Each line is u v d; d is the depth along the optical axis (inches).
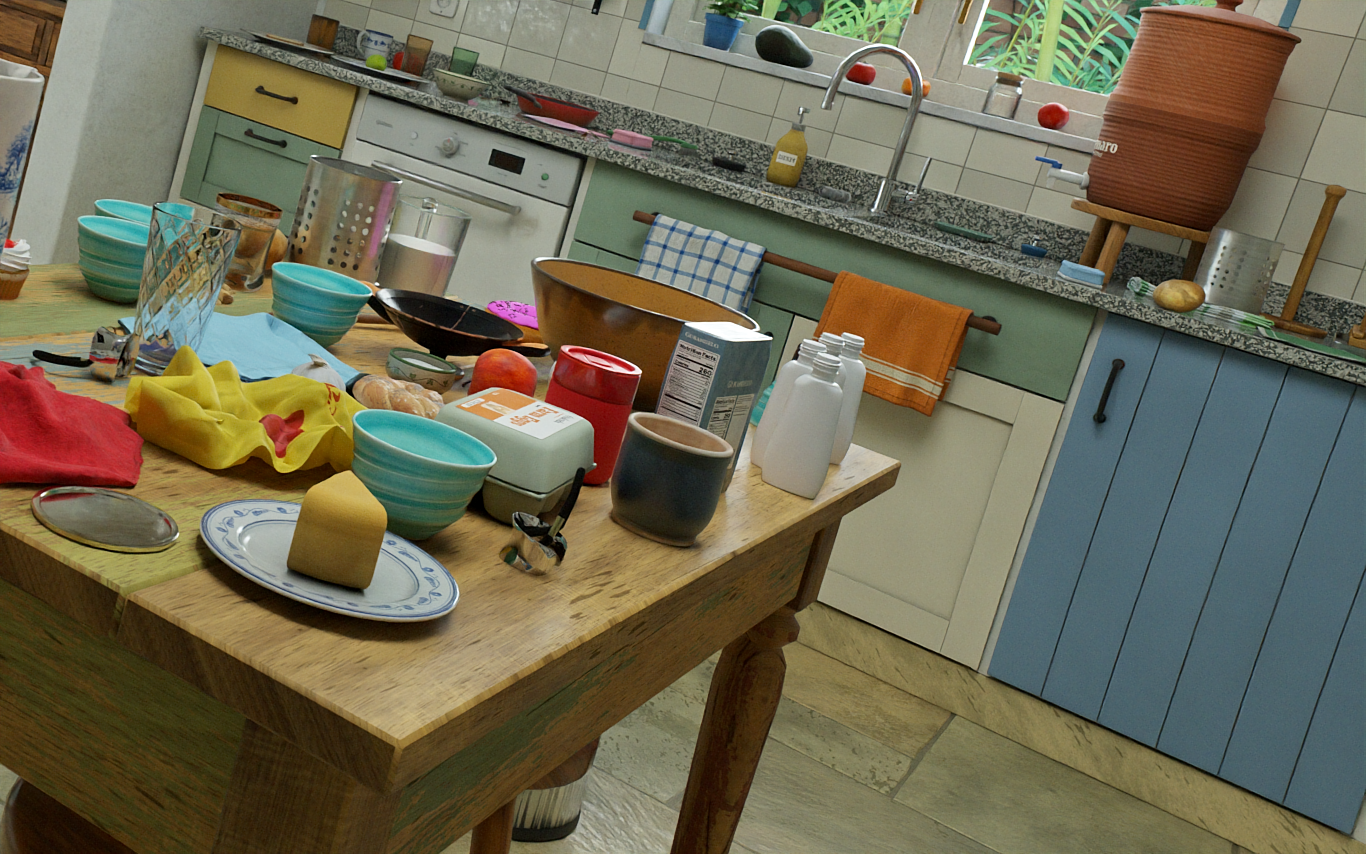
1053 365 131.68
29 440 44.60
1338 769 122.93
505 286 155.45
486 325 68.67
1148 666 128.53
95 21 162.84
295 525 43.69
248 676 35.86
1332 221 142.20
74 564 38.49
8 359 53.15
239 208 71.56
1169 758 128.36
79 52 163.84
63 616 40.70
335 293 63.55
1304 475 123.74
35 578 39.00
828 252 140.30
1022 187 153.61
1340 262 141.91
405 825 40.37
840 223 138.68
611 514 53.72
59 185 164.95
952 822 115.33
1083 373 131.37
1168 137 136.28
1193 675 127.11
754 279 141.80
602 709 52.04
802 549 70.50
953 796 119.66
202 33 172.58
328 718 34.81
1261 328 127.94
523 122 153.88
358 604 39.07
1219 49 134.87
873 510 138.62
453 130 158.37
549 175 153.17
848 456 72.19
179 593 38.31
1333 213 138.70
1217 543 126.32
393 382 58.50
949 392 135.43
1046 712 132.38
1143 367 128.66
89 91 163.15
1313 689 123.56
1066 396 131.24
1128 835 122.10
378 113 162.68
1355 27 141.69
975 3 161.75
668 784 108.22
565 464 50.65
